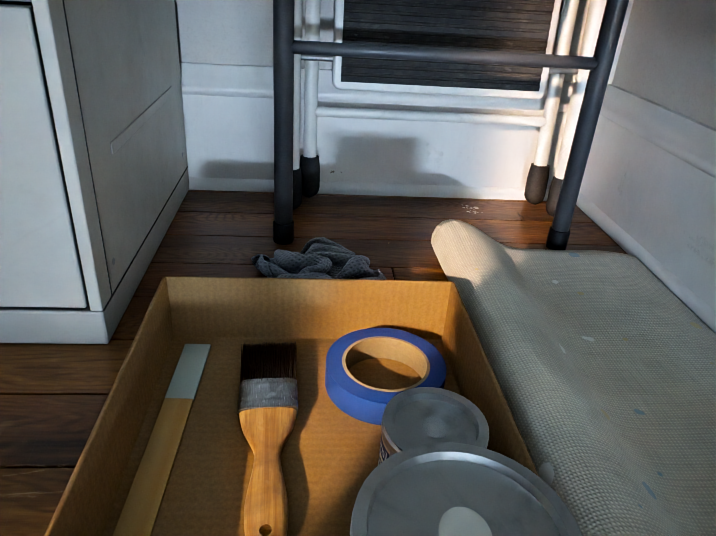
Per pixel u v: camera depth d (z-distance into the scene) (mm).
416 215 912
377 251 791
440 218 909
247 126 915
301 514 407
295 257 678
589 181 968
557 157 976
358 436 477
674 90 781
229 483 427
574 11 831
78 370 535
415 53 687
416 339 562
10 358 544
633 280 733
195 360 547
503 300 586
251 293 565
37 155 474
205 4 846
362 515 264
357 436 477
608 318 655
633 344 611
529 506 280
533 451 433
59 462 439
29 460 439
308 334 593
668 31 796
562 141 890
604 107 919
